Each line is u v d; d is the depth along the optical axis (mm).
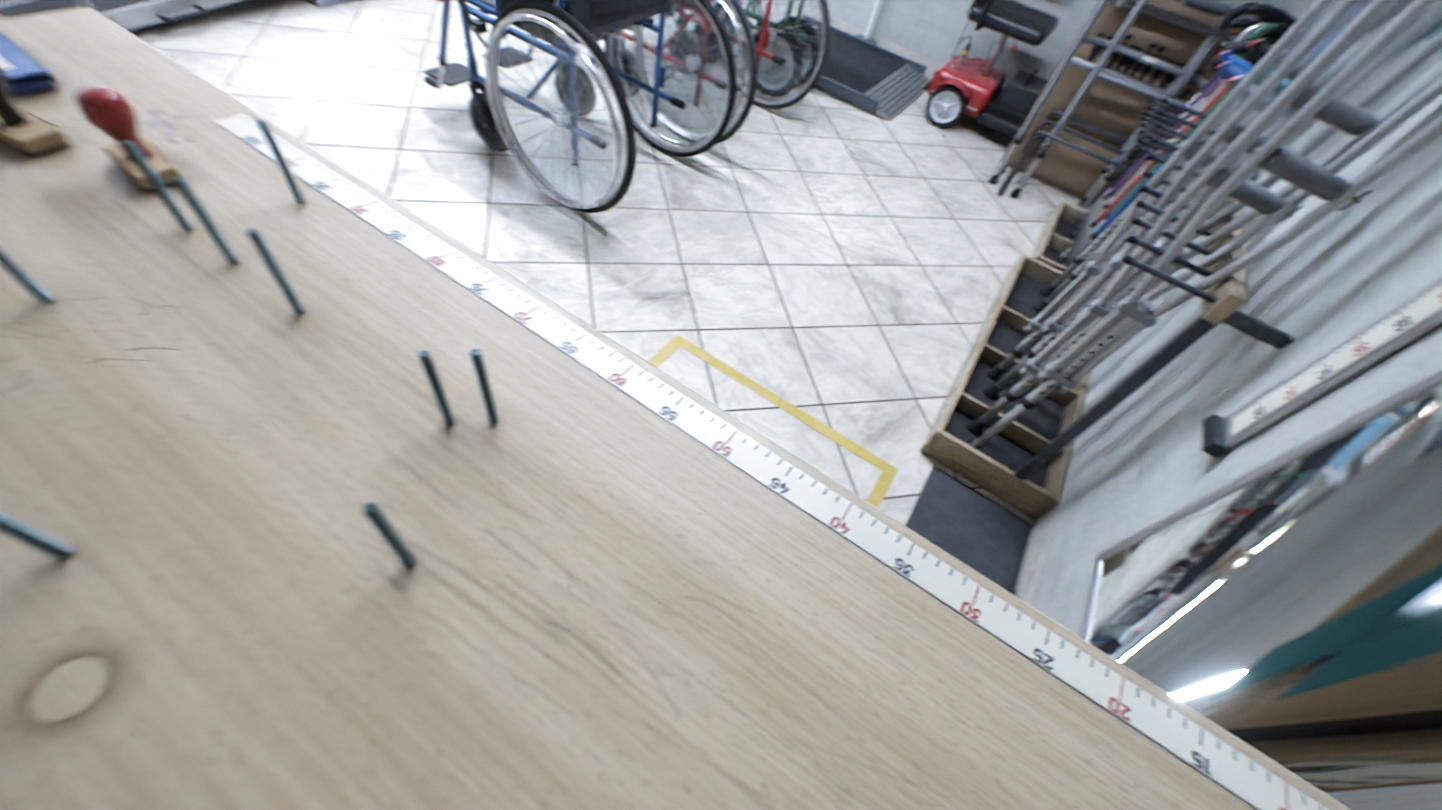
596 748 279
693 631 322
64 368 353
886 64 3232
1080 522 1244
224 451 338
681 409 417
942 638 345
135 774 244
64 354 359
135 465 324
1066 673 345
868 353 1765
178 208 427
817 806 281
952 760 304
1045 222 2500
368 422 367
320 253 451
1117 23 2250
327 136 1962
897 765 298
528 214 1892
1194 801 313
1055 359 1314
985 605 363
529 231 1839
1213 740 335
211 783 246
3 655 261
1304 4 1947
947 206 2432
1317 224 1067
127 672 265
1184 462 1014
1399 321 727
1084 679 344
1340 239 974
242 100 2004
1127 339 1119
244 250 439
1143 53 2262
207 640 278
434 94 2257
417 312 431
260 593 295
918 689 324
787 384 1622
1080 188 2672
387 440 361
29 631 268
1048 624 364
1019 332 1901
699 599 334
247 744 257
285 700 269
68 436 328
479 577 320
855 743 301
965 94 2759
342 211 486
